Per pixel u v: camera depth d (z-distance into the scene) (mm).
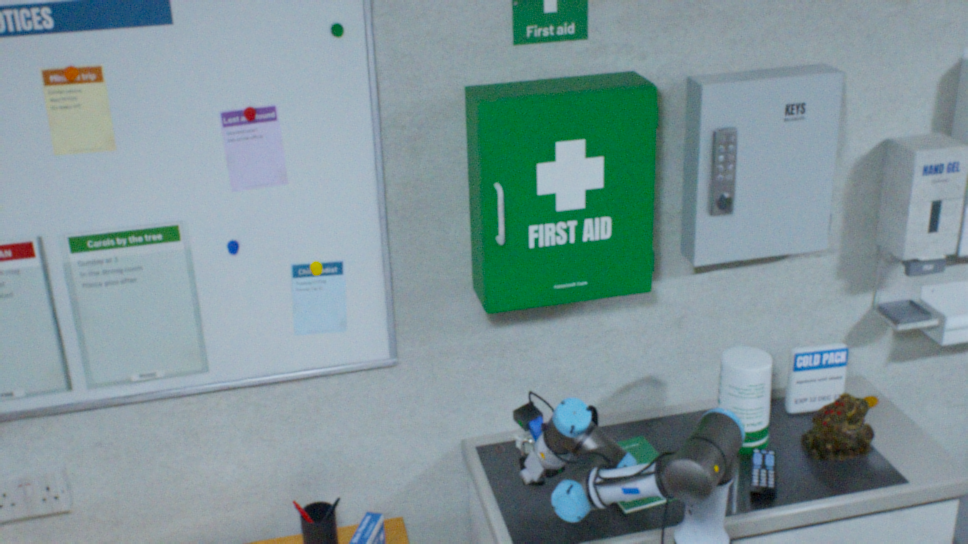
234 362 2050
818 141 2093
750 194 2102
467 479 2287
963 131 2207
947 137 2195
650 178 1981
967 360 2486
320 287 2033
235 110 1874
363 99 1919
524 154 1905
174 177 1892
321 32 1858
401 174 2000
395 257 2059
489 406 2232
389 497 2258
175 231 1925
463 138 2002
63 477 2032
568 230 1981
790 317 2326
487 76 1969
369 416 2175
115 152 1853
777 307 2308
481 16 1925
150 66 1814
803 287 2304
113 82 1809
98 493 2099
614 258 2025
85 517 2112
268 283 2006
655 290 2221
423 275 2087
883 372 2442
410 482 2257
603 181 1961
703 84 1996
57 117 1809
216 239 1952
